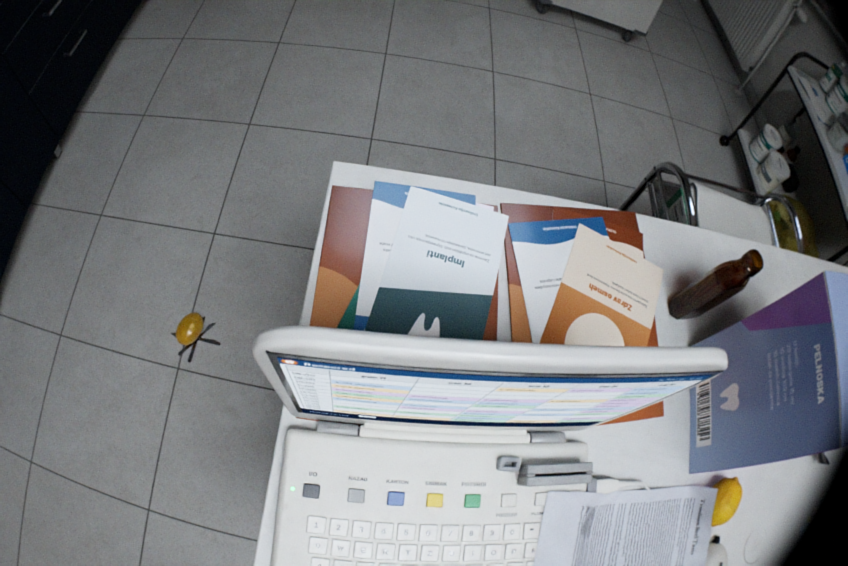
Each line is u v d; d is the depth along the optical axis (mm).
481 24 2026
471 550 396
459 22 2027
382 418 419
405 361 245
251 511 1212
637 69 1950
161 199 1638
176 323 1450
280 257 1544
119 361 1394
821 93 1159
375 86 1847
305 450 446
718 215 769
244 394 1360
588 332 513
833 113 1107
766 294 530
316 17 2033
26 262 1535
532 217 580
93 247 1560
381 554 398
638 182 1670
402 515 417
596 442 464
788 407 293
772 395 323
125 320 1451
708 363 230
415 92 1835
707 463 403
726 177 1694
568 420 390
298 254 1548
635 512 421
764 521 384
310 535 409
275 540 407
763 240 743
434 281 541
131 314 1460
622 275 542
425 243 561
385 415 402
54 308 1463
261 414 1336
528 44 1978
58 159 1726
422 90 1840
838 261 1197
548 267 549
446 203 583
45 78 1460
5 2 1134
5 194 1368
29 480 1205
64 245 1564
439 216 576
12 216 1423
